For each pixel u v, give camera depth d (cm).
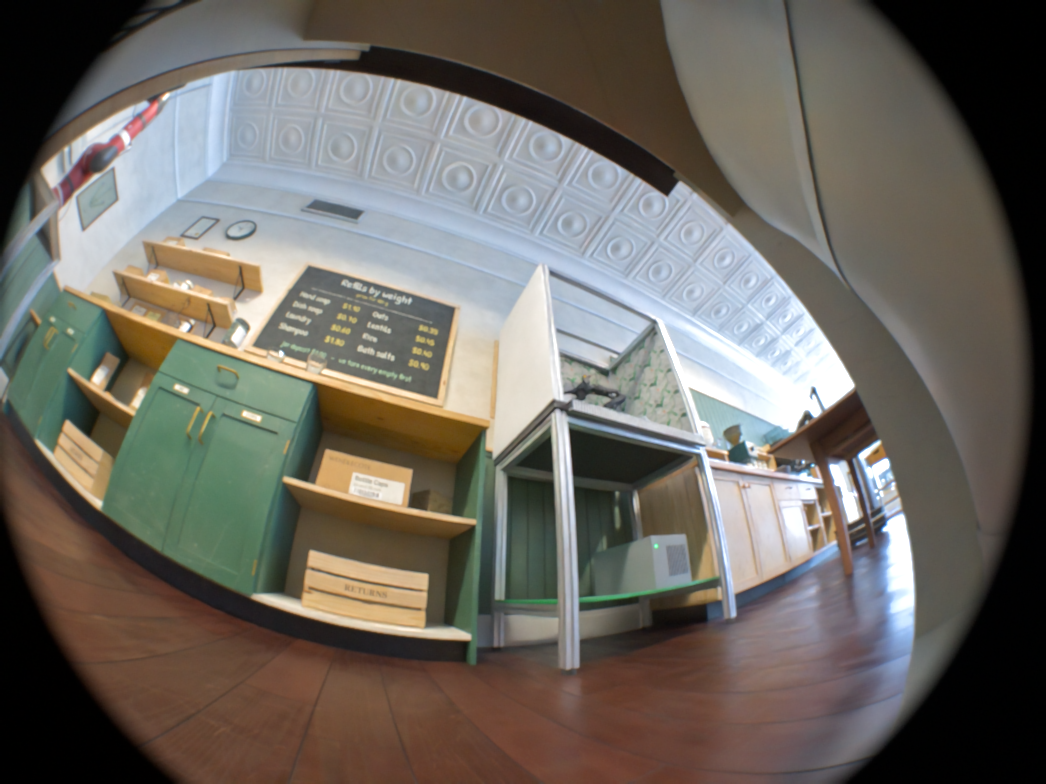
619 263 327.0
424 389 176.9
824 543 191.4
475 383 195.9
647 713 29.7
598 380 232.6
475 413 183.5
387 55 32.9
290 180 232.7
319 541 108.8
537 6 17.2
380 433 135.9
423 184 260.7
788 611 66.0
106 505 39.2
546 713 36.2
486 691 49.3
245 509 72.5
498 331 231.7
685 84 10.4
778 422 392.6
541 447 140.9
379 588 83.6
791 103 5.0
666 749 16.9
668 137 28.5
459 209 282.9
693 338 385.0
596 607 139.4
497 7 17.4
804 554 159.5
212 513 65.6
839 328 19.9
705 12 5.2
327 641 65.5
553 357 130.2
